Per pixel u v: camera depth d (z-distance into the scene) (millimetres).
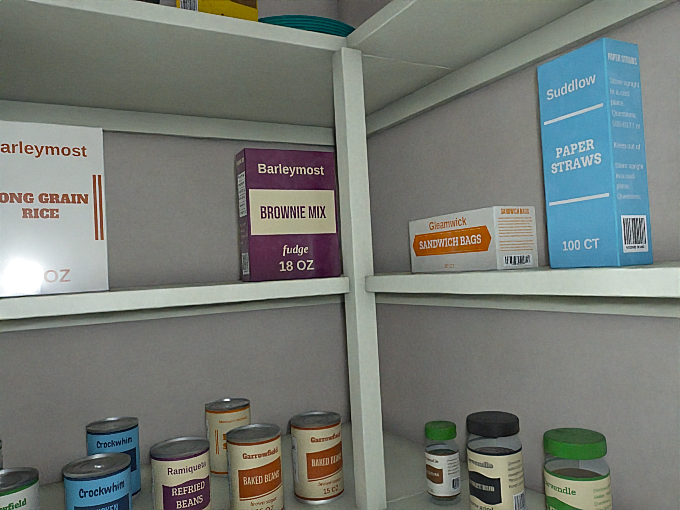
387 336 1129
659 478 644
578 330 733
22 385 929
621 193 513
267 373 1137
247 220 792
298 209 824
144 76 849
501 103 838
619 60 521
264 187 803
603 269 452
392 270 1106
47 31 681
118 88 896
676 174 616
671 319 626
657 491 647
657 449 645
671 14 614
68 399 960
